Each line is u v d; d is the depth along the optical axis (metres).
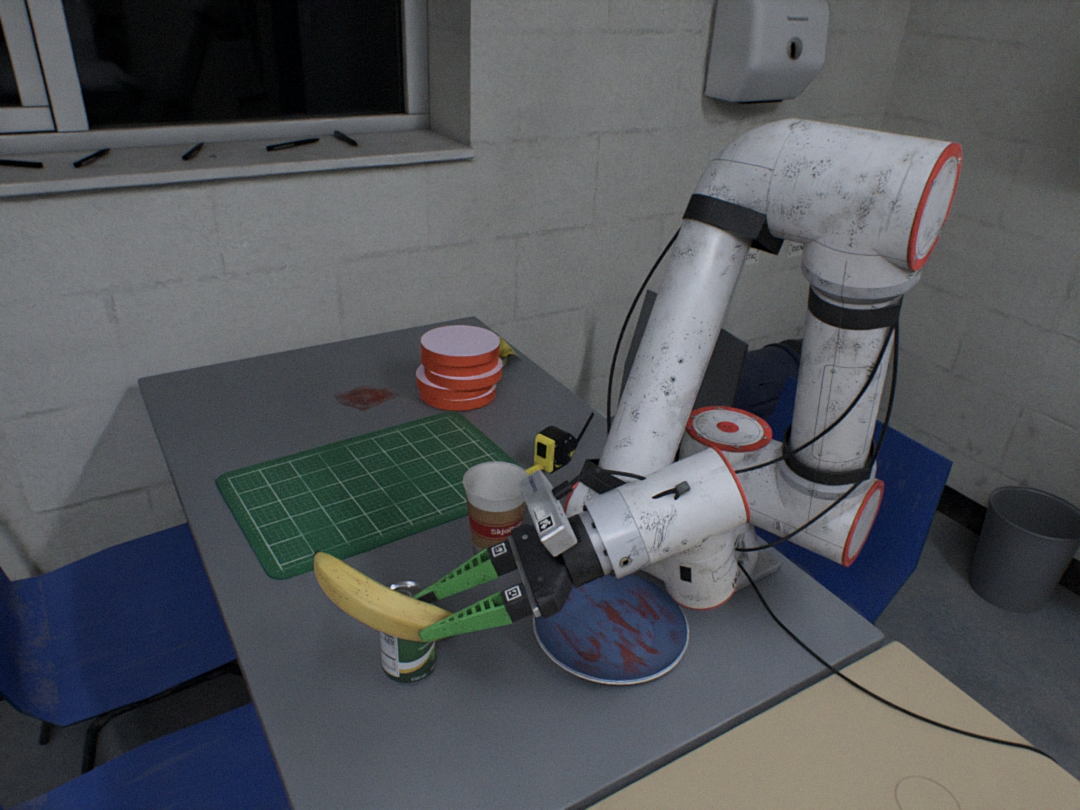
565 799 0.845
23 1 1.459
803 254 0.822
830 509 0.952
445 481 1.335
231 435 1.435
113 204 1.482
